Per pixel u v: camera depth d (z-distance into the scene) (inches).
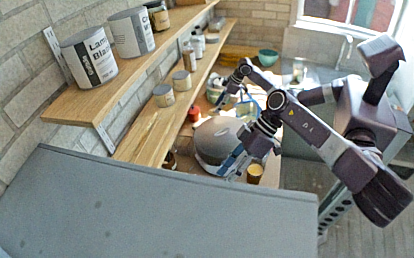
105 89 16.18
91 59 14.70
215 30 53.21
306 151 75.40
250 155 20.71
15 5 10.07
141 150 26.09
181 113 31.36
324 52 64.05
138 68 17.94
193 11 31.01
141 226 10.46
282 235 9.57
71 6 15.54
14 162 13.54
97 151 24.77
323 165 81.12
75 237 10.10
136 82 30.70
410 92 45.55
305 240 9.24
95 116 13.83
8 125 12.55
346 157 12.81
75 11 16.26
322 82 69.02
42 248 9.58
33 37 12.83
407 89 47.03
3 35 10.09
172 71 40.42
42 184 12.68
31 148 15.22
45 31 13.45
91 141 23.42
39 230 10.34
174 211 10.93
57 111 15.11
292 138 72.34
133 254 9.49
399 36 48.28
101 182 12.47
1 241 9.68
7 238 9.86
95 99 15.36
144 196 11.64
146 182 12.25
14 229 10.32
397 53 15.95
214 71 66.98
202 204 11.08
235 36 69.95
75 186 12.40
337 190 41.63
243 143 21.05
